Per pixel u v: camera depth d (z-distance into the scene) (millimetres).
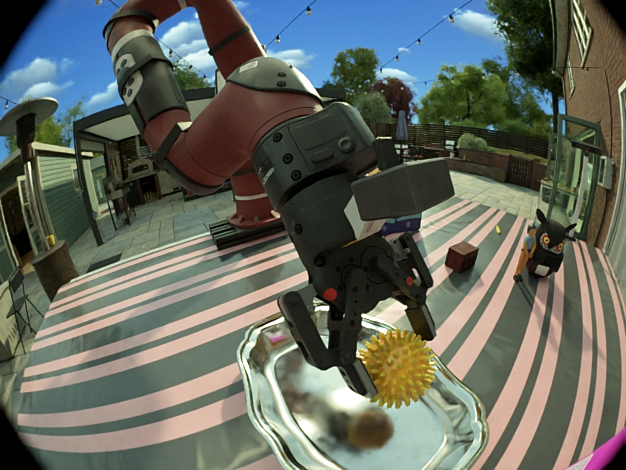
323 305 365
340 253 168
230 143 202
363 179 114
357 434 197
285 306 140
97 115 2163
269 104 161
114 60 161
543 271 377
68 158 3004
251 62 171
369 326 319
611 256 352
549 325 270
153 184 6361
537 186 5429
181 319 378
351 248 173
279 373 285
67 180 3025
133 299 419
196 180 231
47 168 1990
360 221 139
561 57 2200
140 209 5122
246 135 176
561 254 342
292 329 147
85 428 103
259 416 192
